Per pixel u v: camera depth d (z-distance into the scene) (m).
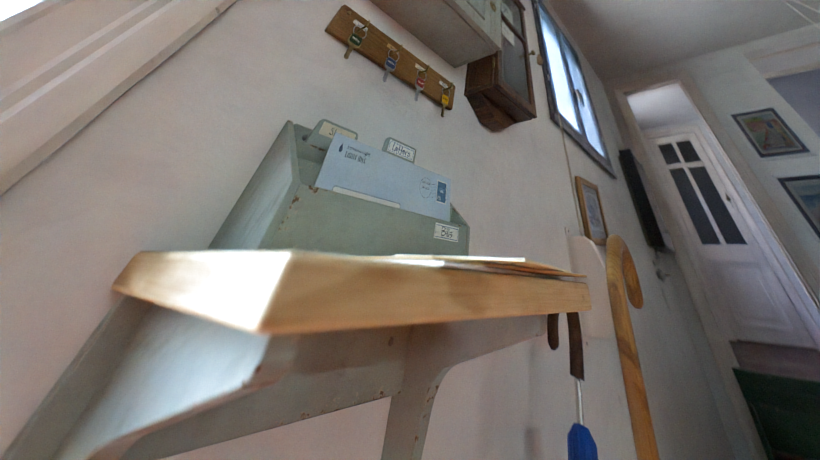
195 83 0.272
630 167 1.991
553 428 0.478
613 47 2.739
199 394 0.119
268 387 0.224
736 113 2.288
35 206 0.182
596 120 1.921
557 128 1.163
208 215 0.244
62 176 0.194
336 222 0.240
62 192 0.192
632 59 2.866
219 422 0.199
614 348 0.788
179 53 0.271
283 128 0.315
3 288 0.164
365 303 0.116
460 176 0.539
